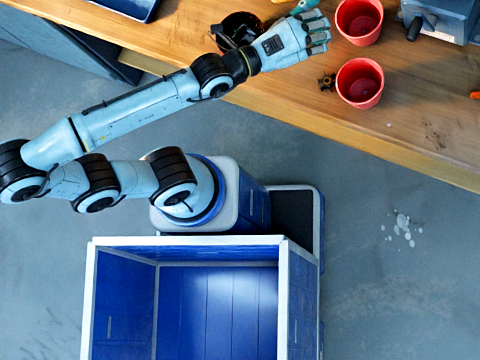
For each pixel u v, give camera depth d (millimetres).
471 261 2589
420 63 1838
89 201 1766
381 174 2720
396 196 2692
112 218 2944
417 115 1816
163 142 2952
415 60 1843
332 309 2673
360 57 1878
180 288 2607
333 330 2658
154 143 2961
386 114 1835
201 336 2560
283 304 2029
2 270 3019
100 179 1771
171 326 2593
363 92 1848
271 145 2842
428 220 2650
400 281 2634
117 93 3042
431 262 2620
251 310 2535
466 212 2623
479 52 1808
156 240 2152
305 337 2275
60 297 2935
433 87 1820
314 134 2809
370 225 2696
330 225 2731
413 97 1827
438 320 2579
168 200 1966
